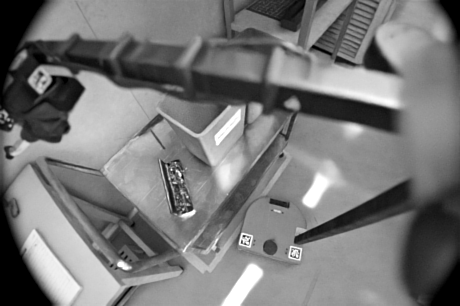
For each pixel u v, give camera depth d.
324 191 1.371
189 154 0.900
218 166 0.870
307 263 1.176
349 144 1.527
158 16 0.779
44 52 0.265
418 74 0.075
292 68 0.221
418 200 0.107
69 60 0.274
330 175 1.421
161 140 0.937
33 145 0.628
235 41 0.234
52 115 0.320
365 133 1.566
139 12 0.708
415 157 0.083
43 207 0.561
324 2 1.138
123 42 0.252
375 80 0.211
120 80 0.265
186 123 0.824
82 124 0.757
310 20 0.809
